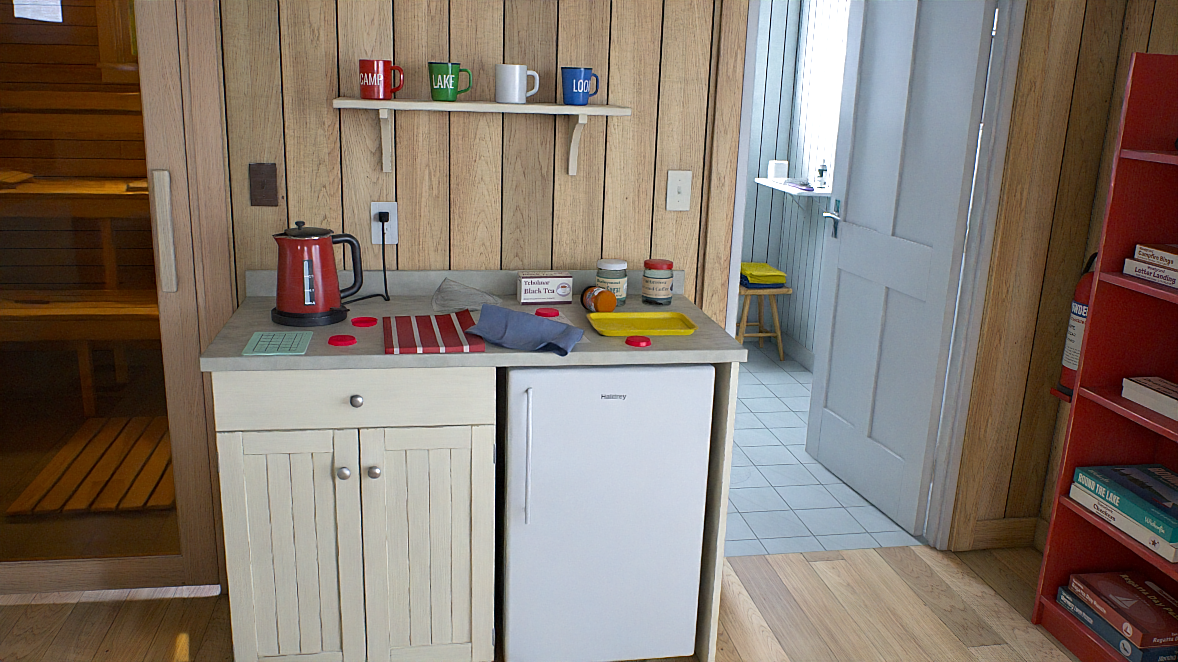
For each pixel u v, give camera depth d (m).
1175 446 2.566
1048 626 2.692
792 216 5.322
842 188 3.593
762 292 5.100
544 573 2.317
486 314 2.250
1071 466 2.599
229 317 2.523
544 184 2.593
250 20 2.353
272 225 2.495
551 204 2.612
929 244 3.111
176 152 2.399
